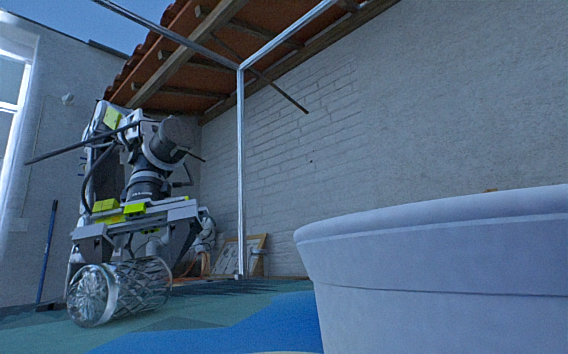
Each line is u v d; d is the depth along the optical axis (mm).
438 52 1526
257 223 2309
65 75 2382
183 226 432
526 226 89
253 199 2386
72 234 444
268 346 230
